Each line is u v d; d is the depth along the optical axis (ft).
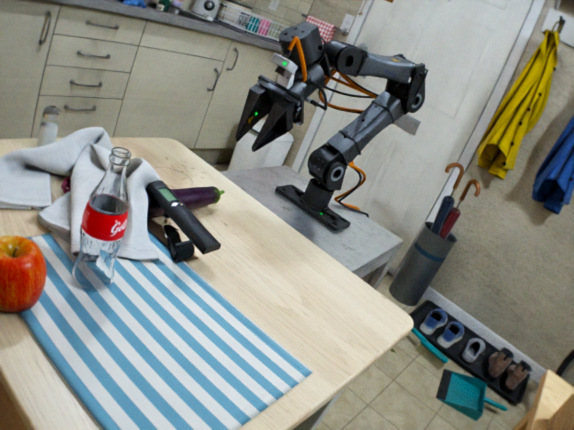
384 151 8.412
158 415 1.278
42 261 1.388
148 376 1.401
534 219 6.872
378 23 8.165
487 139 6.673
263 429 1.399
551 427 1.518
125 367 1.392
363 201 8.773
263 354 1.729
